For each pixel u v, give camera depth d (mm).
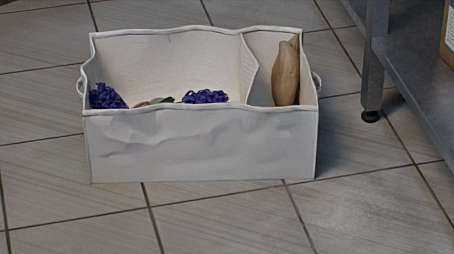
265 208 2432
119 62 2686
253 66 2551
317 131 2427
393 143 2613
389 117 2695
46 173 2534
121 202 2452
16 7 3125
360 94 2773
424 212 2418
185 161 2484
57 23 3054
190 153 2470
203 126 2429
